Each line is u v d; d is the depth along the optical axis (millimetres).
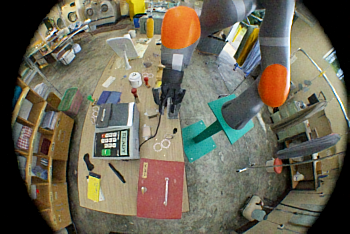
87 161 341
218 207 1076
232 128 617
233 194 1187
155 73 653
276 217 714
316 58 704
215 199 1129
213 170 1317
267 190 1260
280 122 759
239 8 141
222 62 2650
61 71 1483
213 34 2277
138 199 279
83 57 1821
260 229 666
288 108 1504
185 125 1536
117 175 350
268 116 2105
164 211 276
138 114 475
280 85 250
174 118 531
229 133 599
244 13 154
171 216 271
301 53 1062
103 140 329
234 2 129
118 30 2778
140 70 644
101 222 668
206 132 1040
